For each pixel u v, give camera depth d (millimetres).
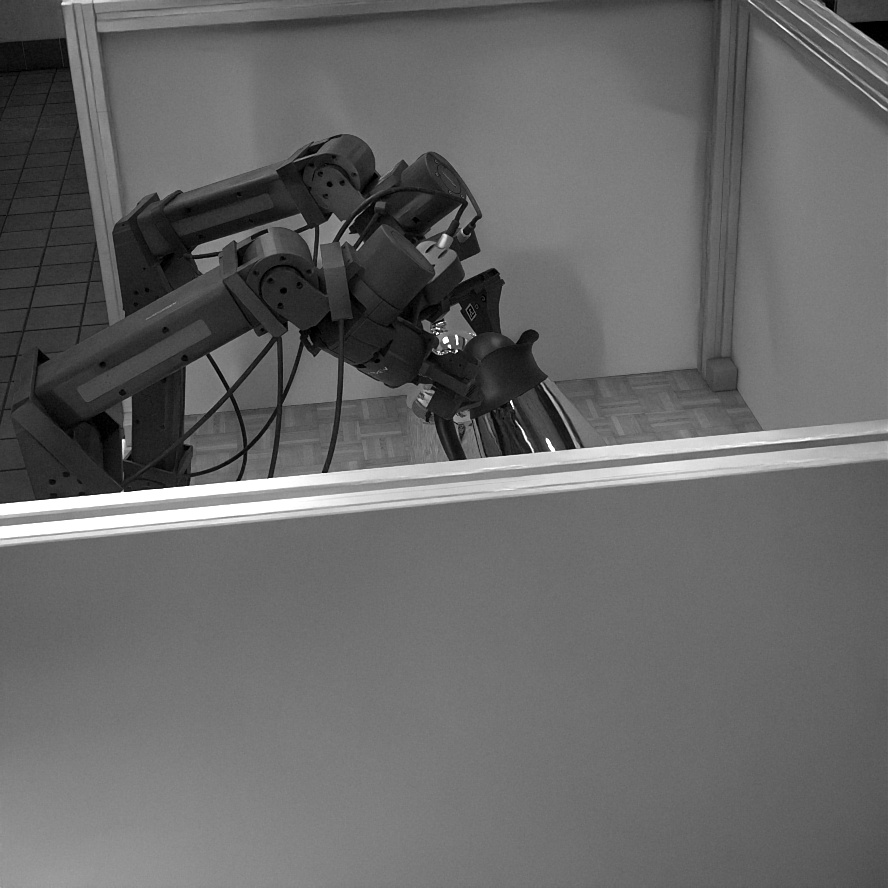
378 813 967
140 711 906
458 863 996
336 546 869
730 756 982
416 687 923
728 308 2265
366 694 921
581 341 2305
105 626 875
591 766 971
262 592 877
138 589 866
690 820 1004
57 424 1302
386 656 910
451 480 894
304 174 1558
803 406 1993
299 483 887
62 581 857
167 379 1716
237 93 2061
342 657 906
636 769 977
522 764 963
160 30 2008
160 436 1755
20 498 3537
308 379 2278
